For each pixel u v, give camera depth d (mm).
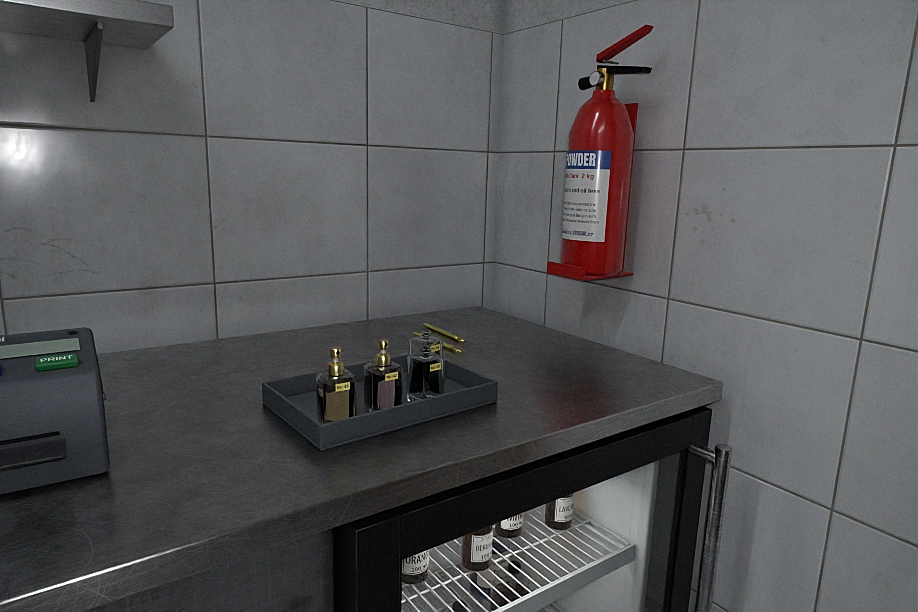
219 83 1020
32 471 567
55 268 936
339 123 1153
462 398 785
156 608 534
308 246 1163
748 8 893
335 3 1106
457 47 1269
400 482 613
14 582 449
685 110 991
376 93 1184
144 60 952
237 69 1032
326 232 1179
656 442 863
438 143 1286
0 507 545
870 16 771
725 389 983
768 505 944
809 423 881
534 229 1310
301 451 667
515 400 835
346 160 1175
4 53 854
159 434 699
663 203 1042
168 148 994
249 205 1085
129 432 703
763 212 904
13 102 870
